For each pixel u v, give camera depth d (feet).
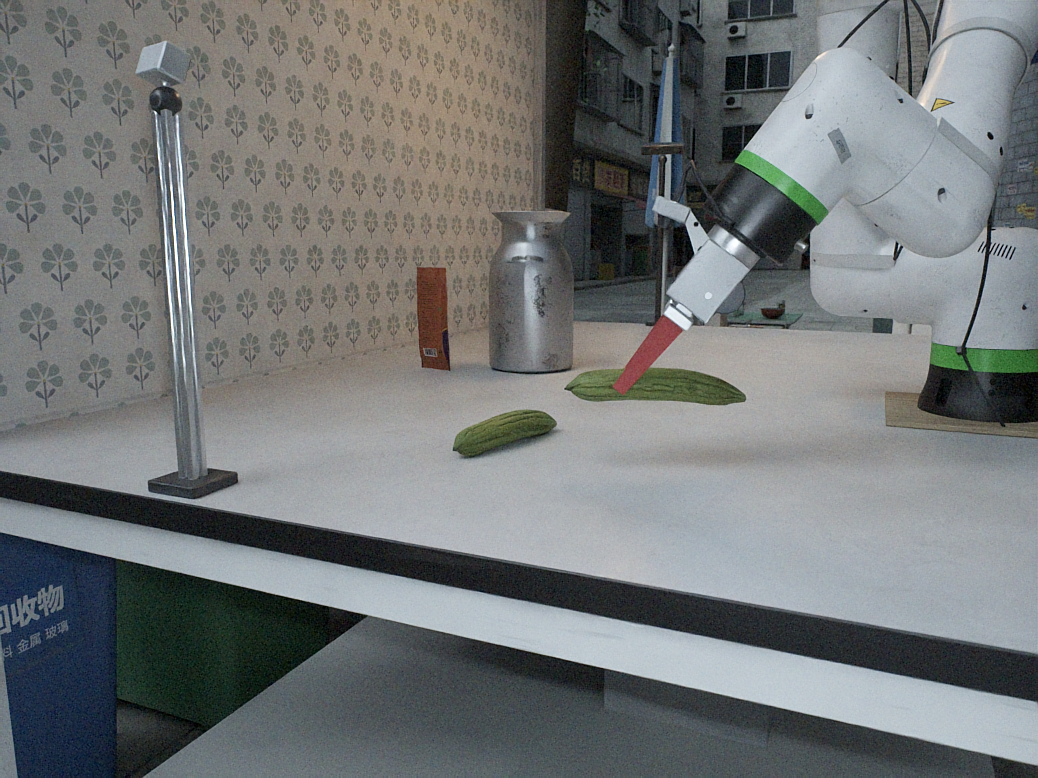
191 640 5.388
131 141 3.867
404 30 5.933
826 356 5.695
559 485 2.609
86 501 2.618
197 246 4.286
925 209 2.441
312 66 5.027
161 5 3.968
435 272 4.942
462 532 2.179
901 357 5.644
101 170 3.730
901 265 3.586
